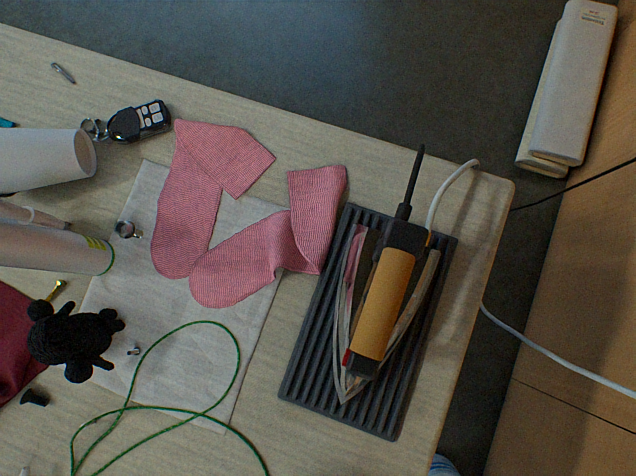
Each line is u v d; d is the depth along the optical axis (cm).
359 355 35.4
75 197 54.3
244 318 50.3
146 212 53.2
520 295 131.5
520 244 133.9
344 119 144.4
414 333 48.2
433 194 51.2
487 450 125.3
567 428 91.9
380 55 147.2
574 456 86.5
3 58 58.2
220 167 52.9
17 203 54.7
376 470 46.8
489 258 49.7
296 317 50.0
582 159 124.8
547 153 126.0
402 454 46.9
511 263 133.2
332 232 50.1
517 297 131.5
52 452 49.5
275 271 50.9
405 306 42.7
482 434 126.1
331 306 49.3
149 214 53.1
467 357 129.8
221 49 151.7
